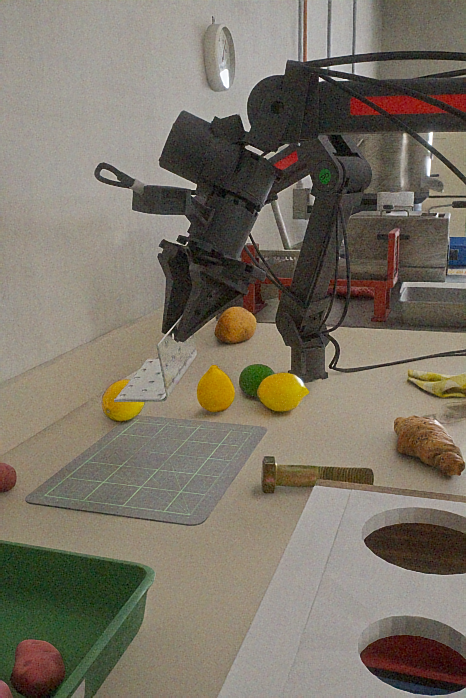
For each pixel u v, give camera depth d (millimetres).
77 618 582
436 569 502
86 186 1133
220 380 1048
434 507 478
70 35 1060
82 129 1110
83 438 984
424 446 859
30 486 836
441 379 1169
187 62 1509
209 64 1603
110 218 1217
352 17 3576
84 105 1111
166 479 843
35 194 998
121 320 1282
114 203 1228
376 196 2607
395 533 505
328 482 519
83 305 1147
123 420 1029
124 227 1271
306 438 968
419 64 4771
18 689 484
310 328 1222
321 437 971
